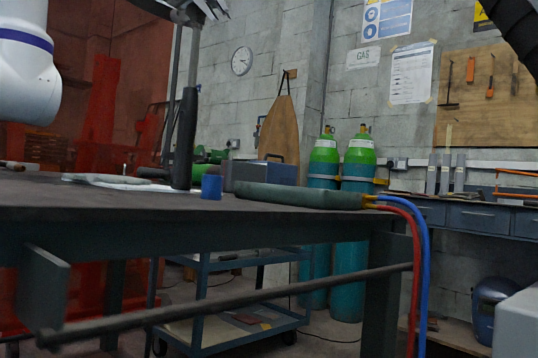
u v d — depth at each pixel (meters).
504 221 1.776
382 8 2.974
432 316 2.357
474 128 2.448
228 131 4.107
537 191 2.184
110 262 1.492
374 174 2.753
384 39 2.947
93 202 0.342
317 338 2.372
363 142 2.736
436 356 2.272
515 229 1.745
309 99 3.187
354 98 3.087
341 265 2.723
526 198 2.217
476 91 2.457
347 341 2.370
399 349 2.323
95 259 0.339
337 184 2.999
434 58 2.676
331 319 2.742
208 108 4.375
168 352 1.997
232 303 0.340
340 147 3.140
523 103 2.277
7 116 0.941
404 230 0.758
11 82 0.904
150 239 0.375
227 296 0.341
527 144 2.248
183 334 1.875
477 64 2.465
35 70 0.946
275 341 2.266
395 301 0.747
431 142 2.647
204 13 0.676
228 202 0.534
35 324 0.262
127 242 0.359
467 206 1.888
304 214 0.486
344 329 2.570
